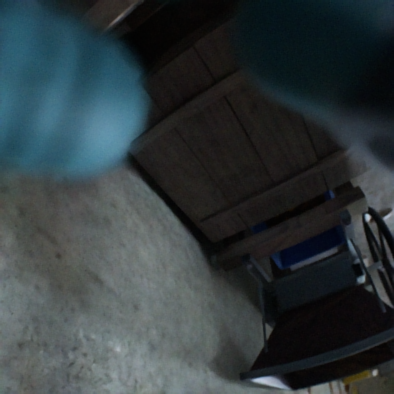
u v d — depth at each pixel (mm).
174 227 725
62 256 368
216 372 586
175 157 617
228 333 733
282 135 571
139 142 572
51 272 337
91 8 320
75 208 434
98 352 343
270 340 673
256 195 672
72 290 357
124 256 499
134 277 498
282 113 535
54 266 346
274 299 858
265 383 644
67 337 310
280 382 729
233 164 627
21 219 324
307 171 615
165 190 685
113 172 578
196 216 746
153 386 398
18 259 295
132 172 648
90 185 493
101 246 455
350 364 752
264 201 704
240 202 693
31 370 237
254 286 1124
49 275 331
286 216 1210
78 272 383
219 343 664
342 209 642
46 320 293
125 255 503
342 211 642
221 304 776
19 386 211
